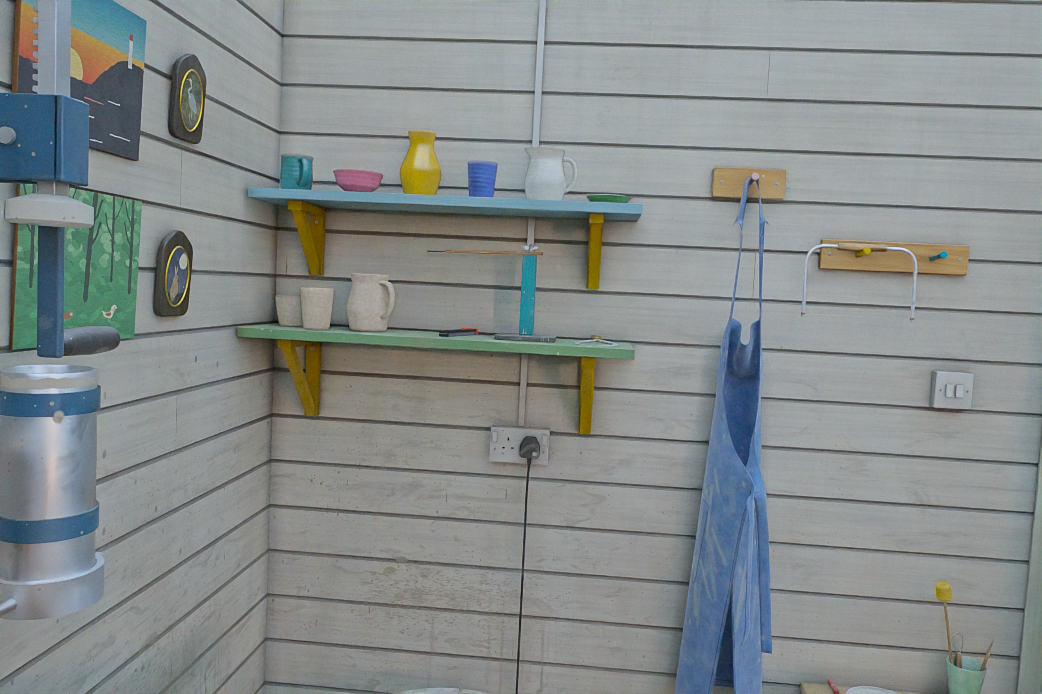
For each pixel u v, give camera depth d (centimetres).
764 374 196.6
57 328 81.8
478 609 206.7
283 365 206.6
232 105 175.9
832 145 191.6
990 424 192.9
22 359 115.4
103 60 127.7
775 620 200.5
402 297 202.8
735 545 177.9
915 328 192.9
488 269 200.5
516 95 197.0
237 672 195.5
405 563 207.5
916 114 189.5
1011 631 195.8
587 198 187.5
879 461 195.7
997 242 189.9
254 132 187.8
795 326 195.2
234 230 180.4
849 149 191.3
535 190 184.7
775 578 199.8
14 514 75.2
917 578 196.8
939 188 190.2
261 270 196.2
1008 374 191.8
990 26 186.8
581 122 196.1
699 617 186.9
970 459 194.1
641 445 200.3
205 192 166.1
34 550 75.5
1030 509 193.5
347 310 188.7
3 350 112.1
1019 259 189.8
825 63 190.4
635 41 193.7
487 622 206.7
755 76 192.0
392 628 209.0
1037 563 193.2
